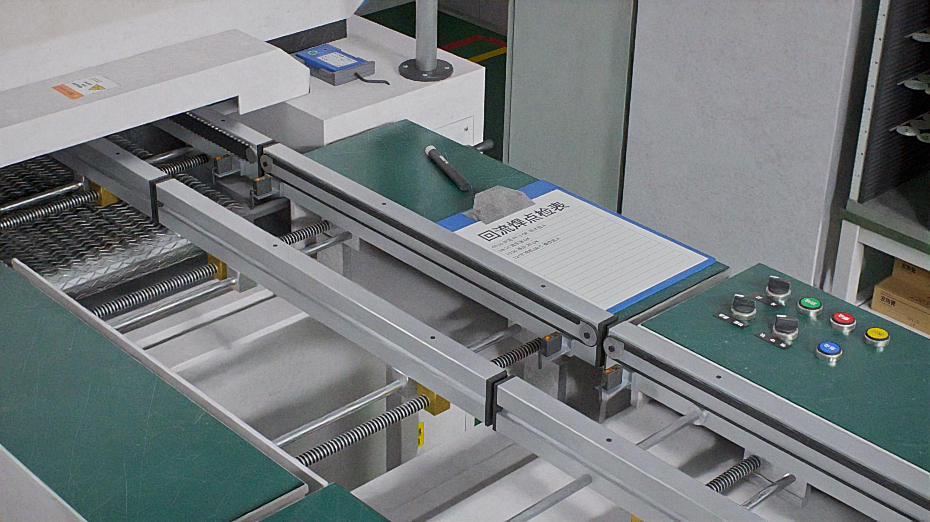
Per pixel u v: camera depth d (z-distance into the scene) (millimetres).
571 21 3638
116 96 2191
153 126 2743
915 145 3215
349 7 2604
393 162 2245
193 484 1554
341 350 2531
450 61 2542
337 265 2204
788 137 3247
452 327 2127
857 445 1598
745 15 3228
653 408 1854
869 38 3115
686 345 1764
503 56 5063
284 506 1550
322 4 2560
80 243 2395
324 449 1695
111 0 2272
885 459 1577
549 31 3703
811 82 3158
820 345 1751
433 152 2246
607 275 1950
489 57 5052
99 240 2215
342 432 2608
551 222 2077
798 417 1642
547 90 3774
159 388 1707
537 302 1868
